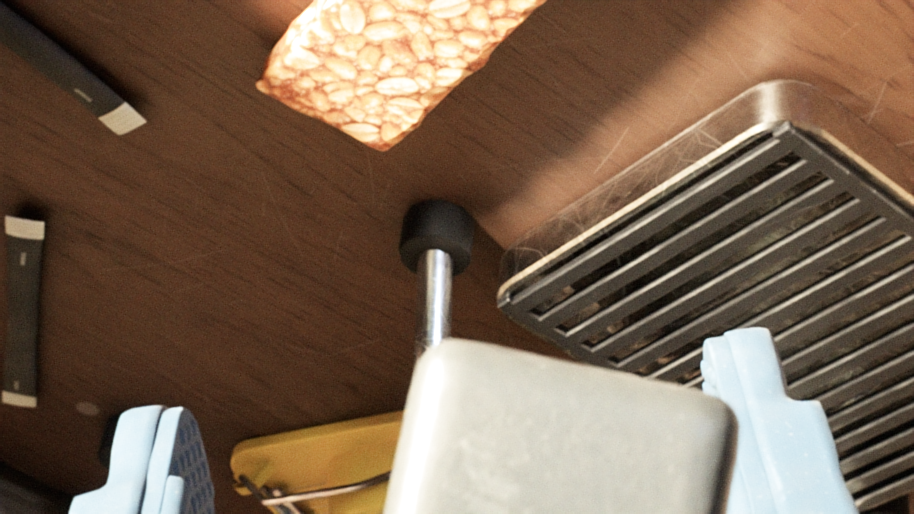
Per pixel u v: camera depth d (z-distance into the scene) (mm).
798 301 539
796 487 252
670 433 129
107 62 517
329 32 480
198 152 544
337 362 623
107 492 273
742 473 258
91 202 567
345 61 488
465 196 549
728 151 494
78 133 542
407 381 629
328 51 485
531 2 465
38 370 644
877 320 543
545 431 128
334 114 504
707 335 588
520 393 129
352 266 581
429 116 523
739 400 273
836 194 501
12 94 531
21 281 591
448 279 547
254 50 508
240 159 545
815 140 488
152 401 653
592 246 558
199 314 609
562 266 567
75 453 686
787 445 261
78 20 505
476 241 566
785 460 258
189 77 519
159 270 592
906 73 493
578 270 537
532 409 129
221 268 588
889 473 607
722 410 130
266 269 586
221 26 502
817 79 498
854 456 602
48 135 544
